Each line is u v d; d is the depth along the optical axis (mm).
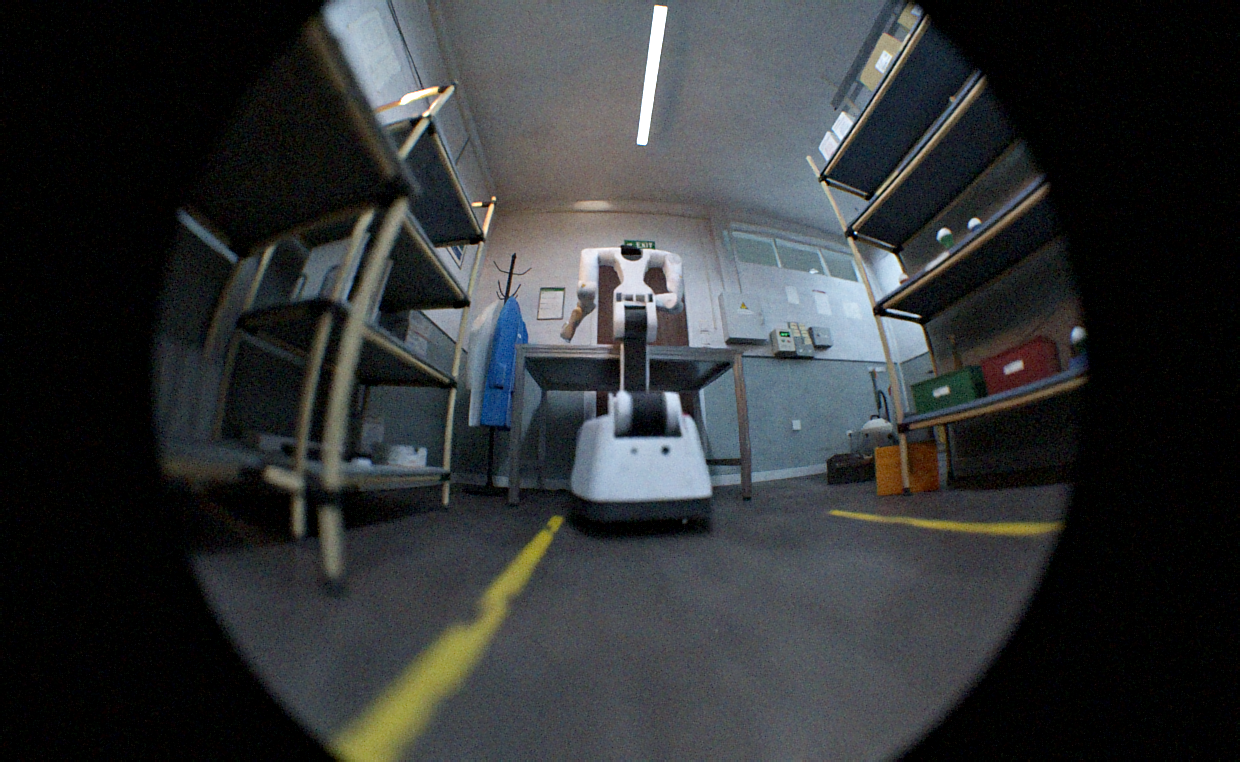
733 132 2076
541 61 1477
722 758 103
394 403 1417
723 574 492
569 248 2763
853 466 1410
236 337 435
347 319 534
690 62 1494
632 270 1500
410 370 1001
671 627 320
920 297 857
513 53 1376
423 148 808
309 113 220
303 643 131
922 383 766
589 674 223
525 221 2840
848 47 1024
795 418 2432
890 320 2836
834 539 567
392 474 701
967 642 99
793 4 866
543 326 2524
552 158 2417
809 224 3077
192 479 249
